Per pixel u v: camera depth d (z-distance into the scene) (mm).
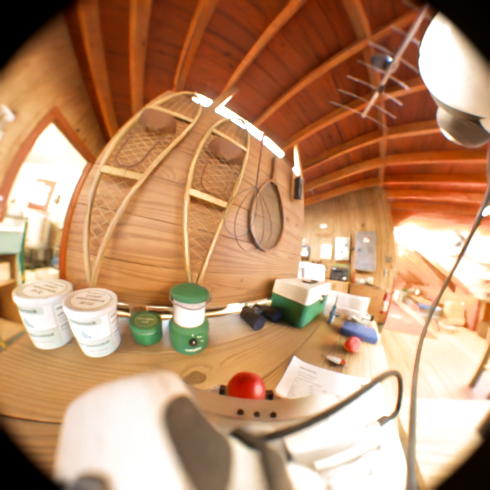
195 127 276
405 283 1961
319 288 410
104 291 119
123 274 197
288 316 394
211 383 112
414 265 1110
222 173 379
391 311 1168
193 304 201
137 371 71
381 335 658
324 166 1194
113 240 177
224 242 402
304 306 350
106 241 137
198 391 52
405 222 964
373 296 823
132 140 136
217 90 388
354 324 273
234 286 434
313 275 1061
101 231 149
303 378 127
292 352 221
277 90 376
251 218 442
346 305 932
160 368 104
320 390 86
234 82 294
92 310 61
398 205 944
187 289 209
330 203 1868
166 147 215
